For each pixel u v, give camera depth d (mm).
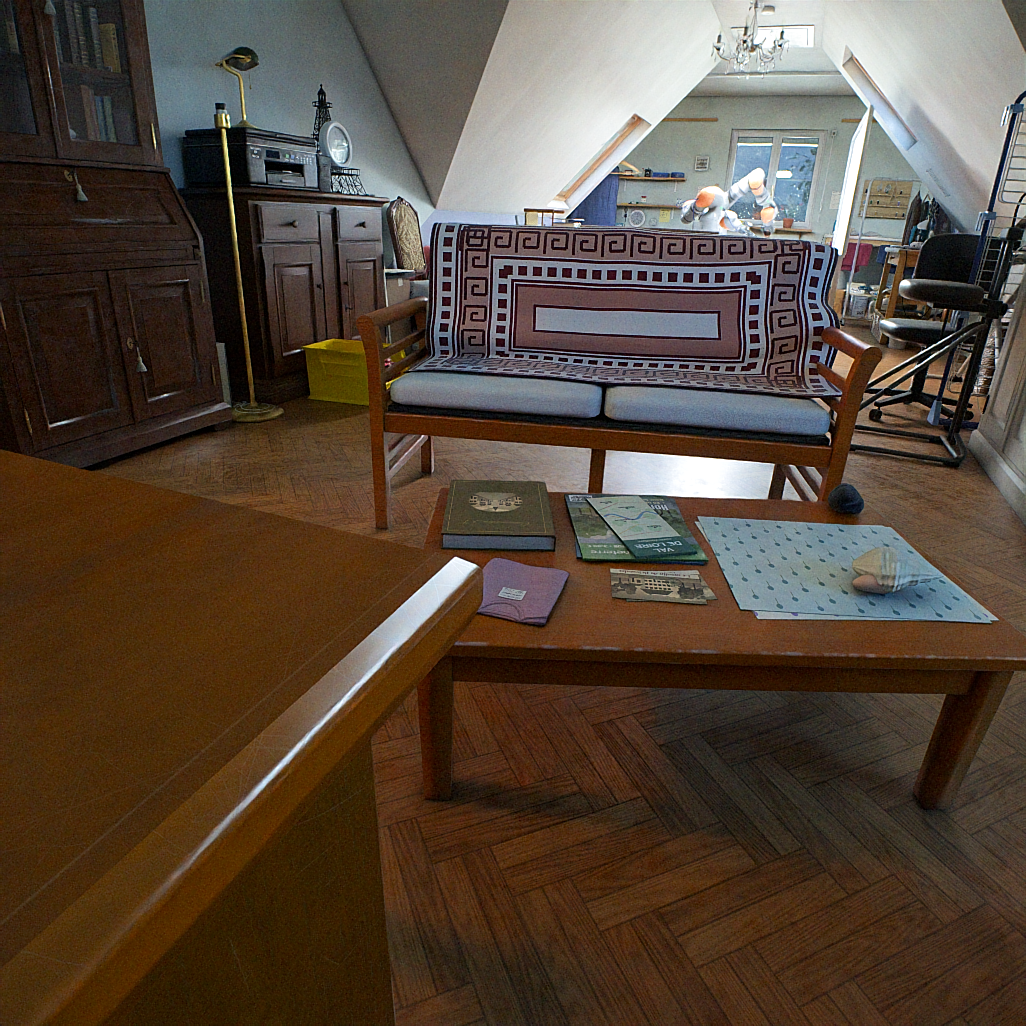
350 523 1935
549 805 1017
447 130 4153
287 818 120
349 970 209
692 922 844
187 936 102
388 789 1034
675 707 1238
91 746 113
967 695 931
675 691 1281
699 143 8706
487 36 3484
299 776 121
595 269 1922
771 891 888
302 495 2116
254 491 2133
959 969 786
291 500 2076
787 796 1044
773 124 8298
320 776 128
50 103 1988
